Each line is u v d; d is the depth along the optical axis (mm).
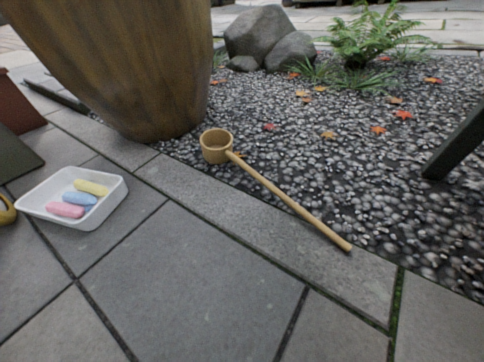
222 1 3141
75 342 241
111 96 393
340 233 316
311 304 248
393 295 250
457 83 636
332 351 216
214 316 247
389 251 290
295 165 426
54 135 613
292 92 705
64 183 428
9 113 591
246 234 324
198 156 487
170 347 229
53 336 247
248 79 828
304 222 330
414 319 230
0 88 560
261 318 241
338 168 417
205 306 255
